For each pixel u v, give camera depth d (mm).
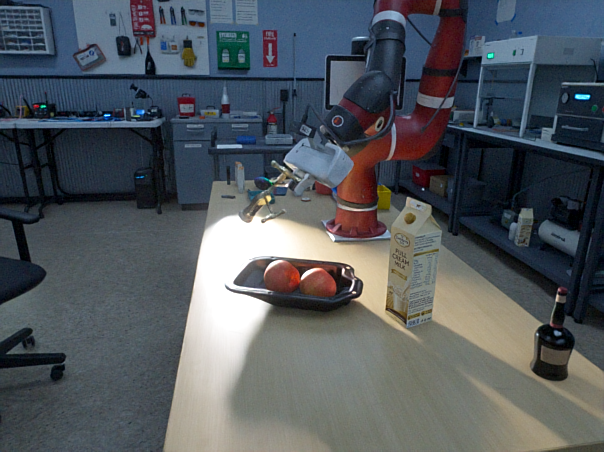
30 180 4492
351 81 1323
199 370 777
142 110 4382
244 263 1110
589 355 2106
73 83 4278
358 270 1195
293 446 618
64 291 2685
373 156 1310
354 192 1397
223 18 4328
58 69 4237
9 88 4201
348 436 636
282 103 4653
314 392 726
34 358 1844
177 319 2388
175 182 4733
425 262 887
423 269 890
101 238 3581
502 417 675
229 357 815
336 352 833
